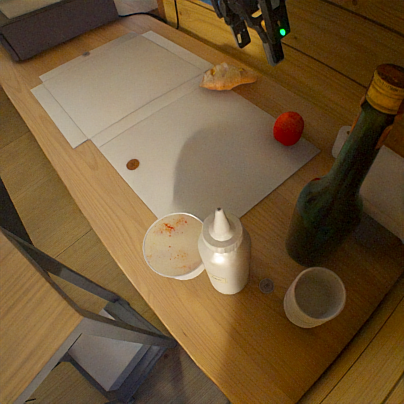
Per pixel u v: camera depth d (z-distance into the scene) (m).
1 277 0.485
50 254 1.421
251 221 0.453
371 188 0.358
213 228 0.259
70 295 1.319
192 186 0.480
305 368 0.351
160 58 0.675
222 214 0.233
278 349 0.363
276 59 0.316
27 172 1.694
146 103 0.586
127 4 0.867
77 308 0.484
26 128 1.900
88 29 0.758
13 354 0.421
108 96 0.603
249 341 0.368
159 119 0.560
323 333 0.372
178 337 0.369
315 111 0.578
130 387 1.007
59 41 0.724
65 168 0.506
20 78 0.661
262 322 0.380
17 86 0.644
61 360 0.996
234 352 0.361
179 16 0.760
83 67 0.668
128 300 1.317
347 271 0.414
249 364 0.354
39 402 1.082
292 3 0.479
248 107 0.576
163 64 0.660
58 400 1.090
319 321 0.277
